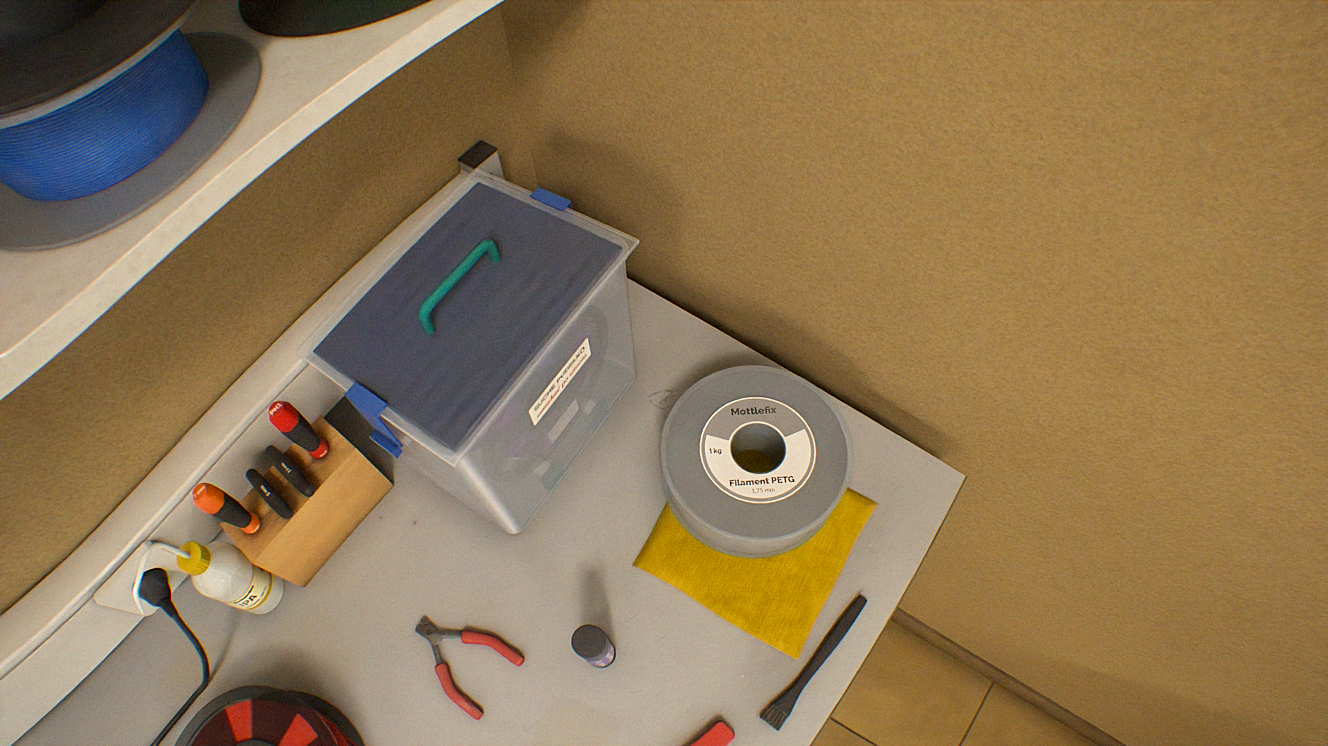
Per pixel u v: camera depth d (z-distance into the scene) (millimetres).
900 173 555
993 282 576
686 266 880
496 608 672
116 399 531
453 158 778
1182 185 389
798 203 664
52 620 515
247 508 611
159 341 547
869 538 703
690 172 731
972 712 1284
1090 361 561
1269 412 459
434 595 678
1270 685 716
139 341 527
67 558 545
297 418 580
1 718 518
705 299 913
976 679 1321
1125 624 832
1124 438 596
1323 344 395
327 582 682
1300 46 297
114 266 273
